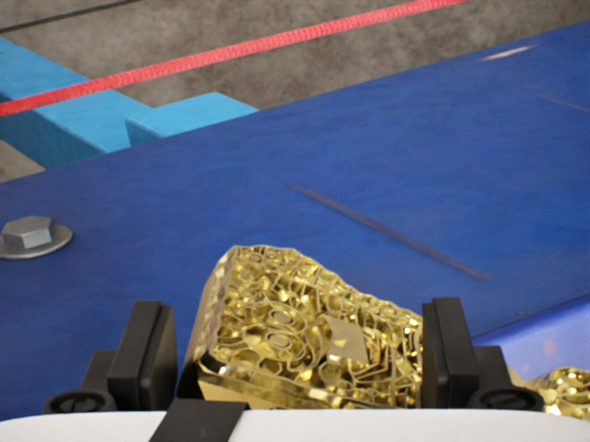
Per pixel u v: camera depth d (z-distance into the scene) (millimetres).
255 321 274
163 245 468
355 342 280
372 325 290
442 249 436
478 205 467
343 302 294
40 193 534
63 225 498
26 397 377
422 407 269
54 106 757
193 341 276
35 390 381
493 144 522
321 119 578
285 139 559
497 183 484
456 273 418
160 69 535
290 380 259
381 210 474
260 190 507
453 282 413
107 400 225
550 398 294
